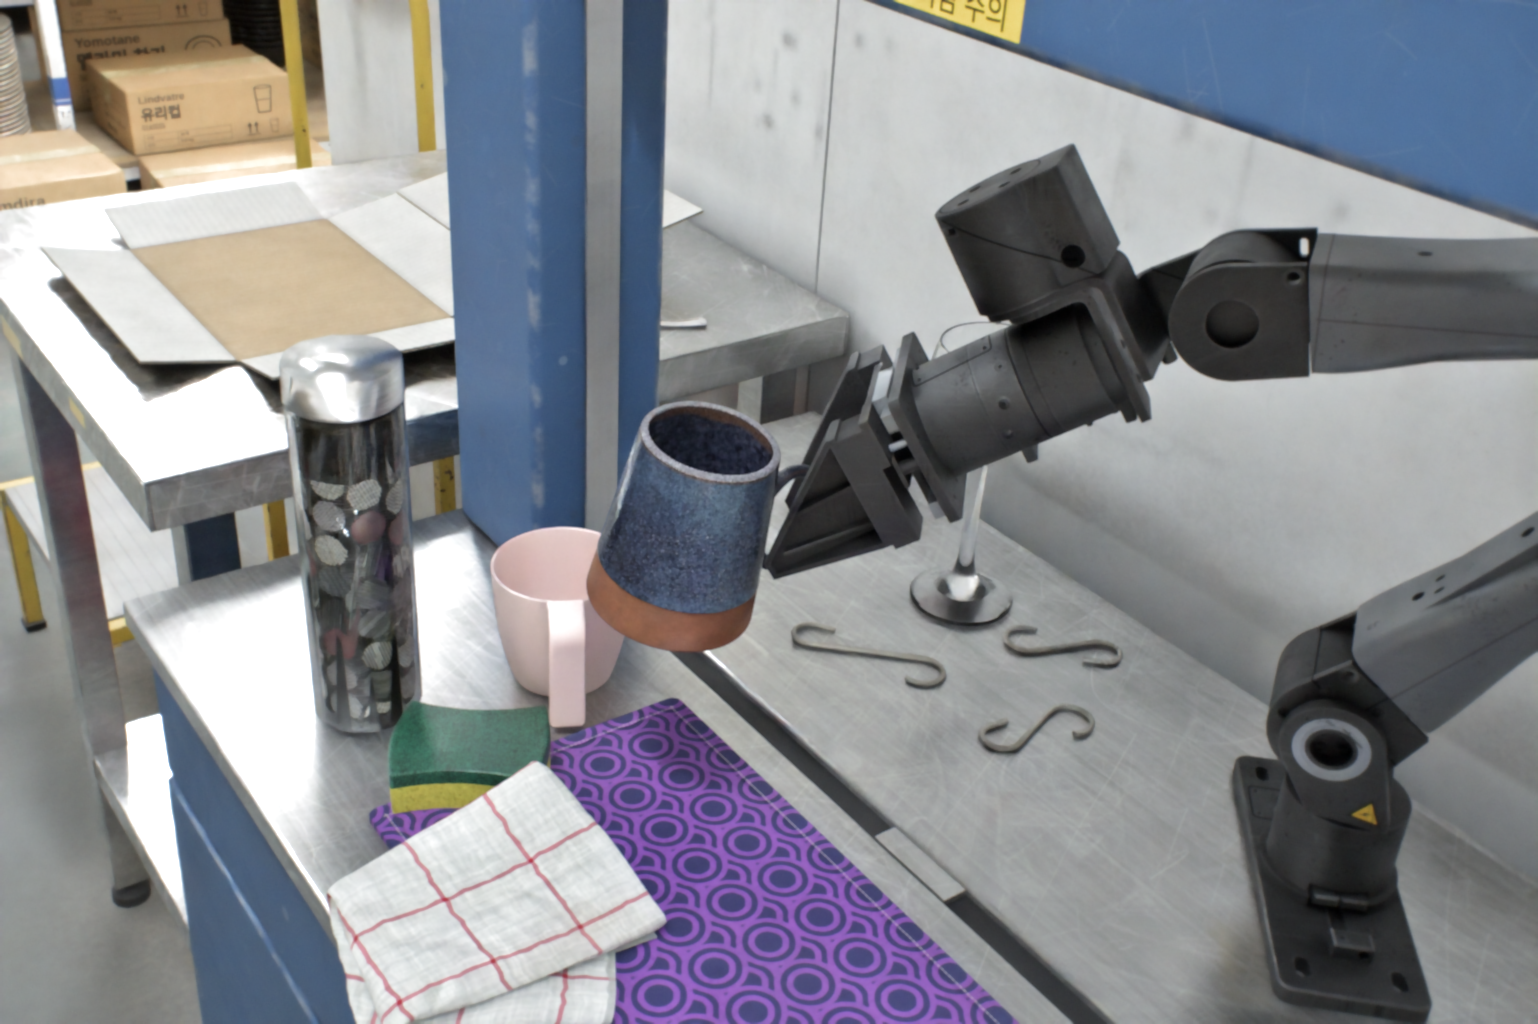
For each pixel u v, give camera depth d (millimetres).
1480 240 754
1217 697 1064
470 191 1057
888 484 813
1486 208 491
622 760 969
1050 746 1010
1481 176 488
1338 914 887
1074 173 788
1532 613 774
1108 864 920
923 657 1078
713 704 1028
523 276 1025
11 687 2213
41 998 1757
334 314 1363
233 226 1514
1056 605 1149
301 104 2217
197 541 1190
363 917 820
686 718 1007
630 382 1098
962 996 824
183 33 3893
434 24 1986
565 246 1020
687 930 853
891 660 1080
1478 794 1040
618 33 973
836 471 839
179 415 1199
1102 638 1116
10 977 1780
